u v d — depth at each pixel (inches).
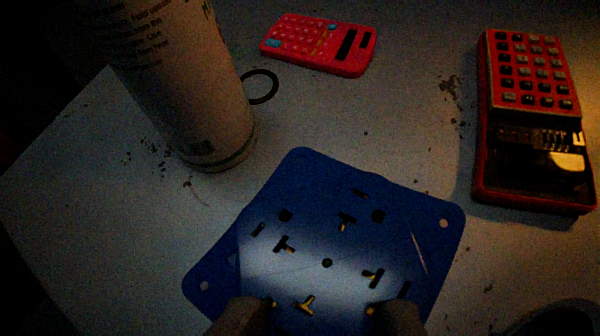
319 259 3.18
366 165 5.80
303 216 3.93
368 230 3.29
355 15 10.74
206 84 5.59
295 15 11.47
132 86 5.40
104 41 4.77
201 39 5.31
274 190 5.17
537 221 2.48
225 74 6.06
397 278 2.42
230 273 3.83
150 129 9.09
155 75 5.06
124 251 5.44
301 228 3.75
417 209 3.65
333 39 9.55
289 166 5.55
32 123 39.38
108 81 12.15
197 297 3.51
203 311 3.24
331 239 3.41
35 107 40.14
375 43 9.03
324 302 2.53
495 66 5.44
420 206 3.67
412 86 7.11
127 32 4.56
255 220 4.13
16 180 8.11
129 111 10.13
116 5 4.30
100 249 5.54
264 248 3.63
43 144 9.59
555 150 3.07
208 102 5.76
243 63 10.61
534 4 6.94
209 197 6.44
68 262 5.20
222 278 3.77
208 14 5.59
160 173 7.46
